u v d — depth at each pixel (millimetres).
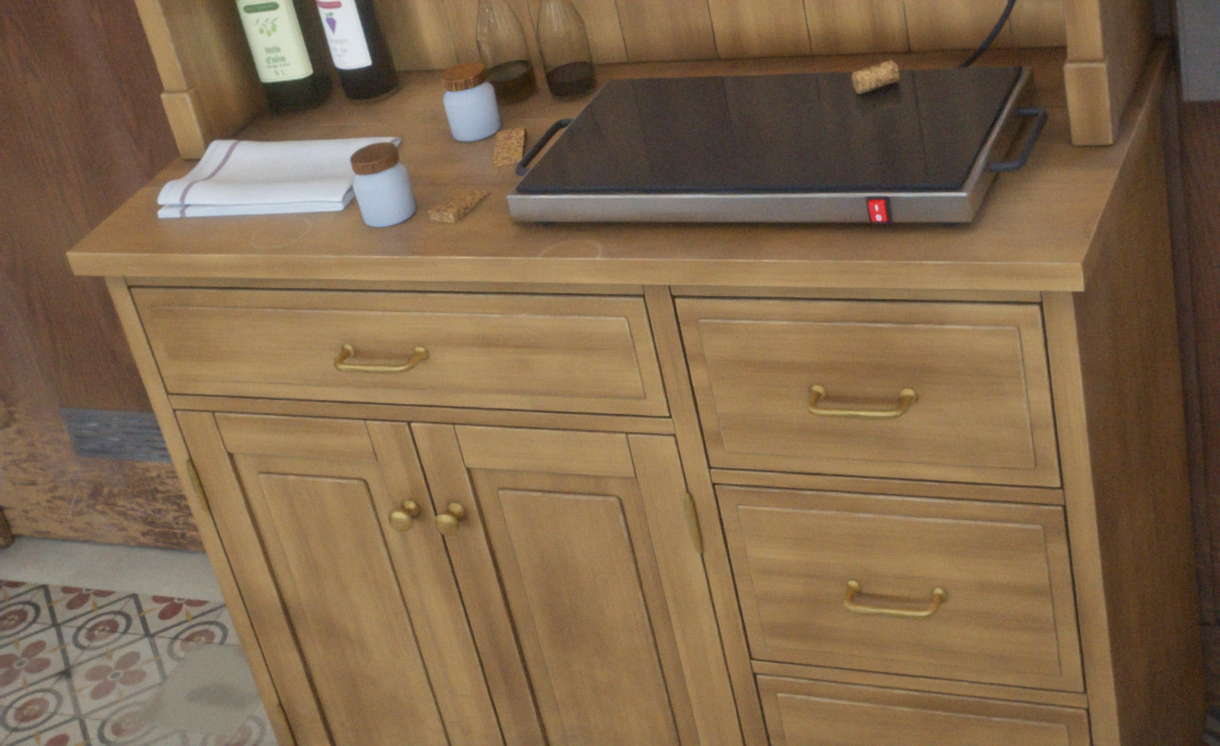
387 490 2380
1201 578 2574
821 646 2234
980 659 2154
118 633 3379
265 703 2689
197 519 2543
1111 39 1996
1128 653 2169
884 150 1996
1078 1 1947
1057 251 1853
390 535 2432
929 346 1967
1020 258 1857
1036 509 2024
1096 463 1994
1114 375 2059
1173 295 2345
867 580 2157
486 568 2383
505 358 2192
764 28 2367
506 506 2320
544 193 2093
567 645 2403
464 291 2176
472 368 2218
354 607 2519
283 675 2642
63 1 2967
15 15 3019
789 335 2026
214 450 2461
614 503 2251
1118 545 2103
